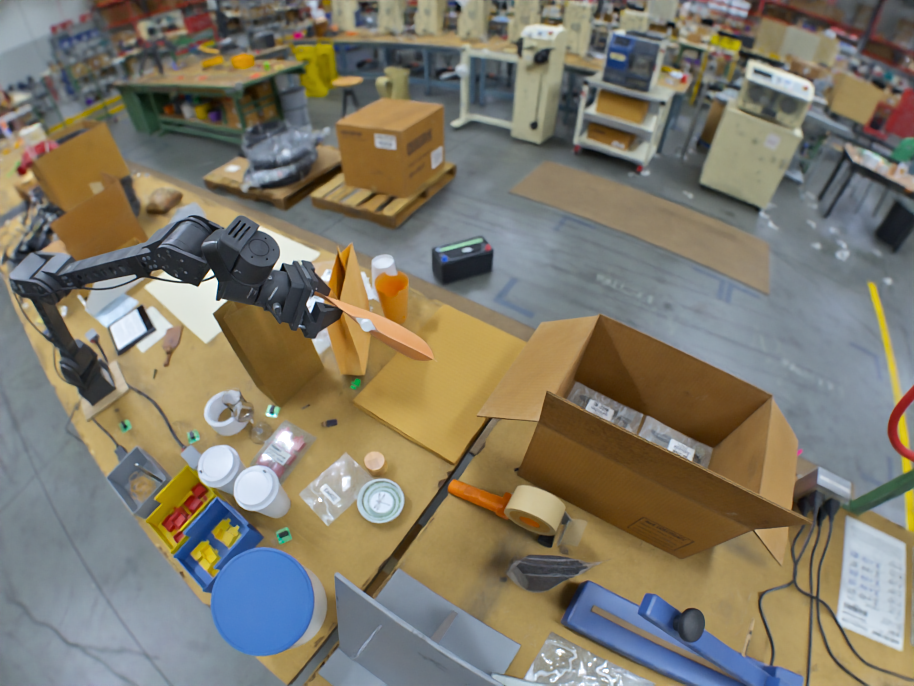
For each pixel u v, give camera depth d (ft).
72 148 3.823
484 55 11.803
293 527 2.474
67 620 3.850
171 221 4.995
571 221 9.835
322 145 12.338
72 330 3.663
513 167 11.788
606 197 10.686
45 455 5.517
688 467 1.490
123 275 1.678
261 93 12.317
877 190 13.361
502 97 15.096
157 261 1.493
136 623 4.013
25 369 6.789
